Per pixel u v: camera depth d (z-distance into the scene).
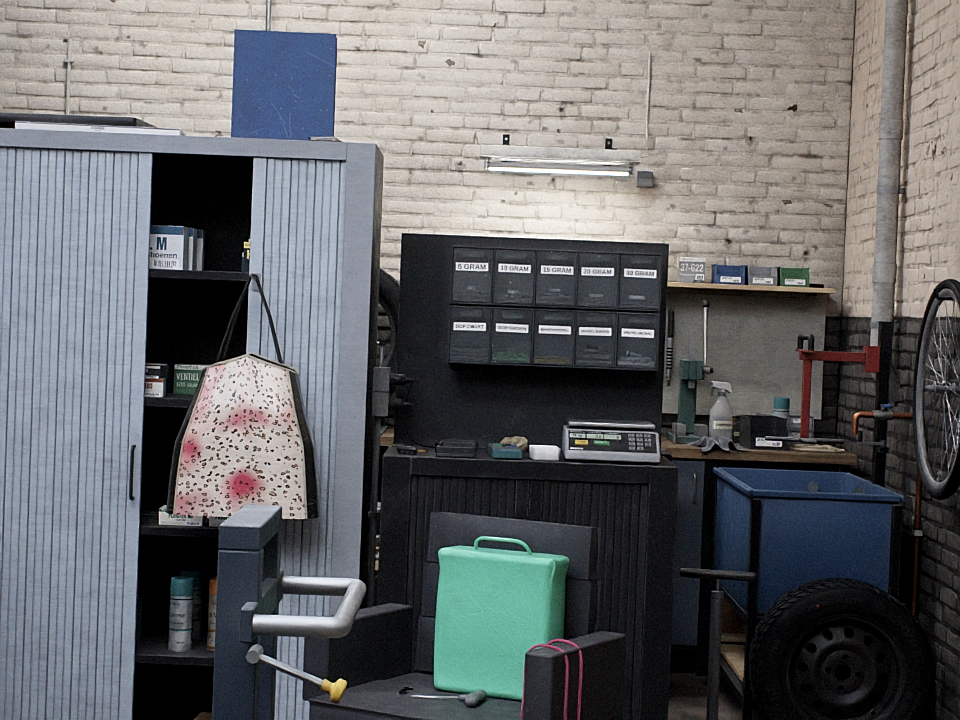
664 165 8.025
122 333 5.048
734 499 6.697
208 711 5.478
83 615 5.066
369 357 5.115
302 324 5.050
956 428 6.052
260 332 5.049
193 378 5.331
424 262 5.438
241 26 8.006
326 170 5.038
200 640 5.338
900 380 6.874
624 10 8.007
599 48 8.012
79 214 5.044
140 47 8.007
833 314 8.039
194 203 5.443
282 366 5.024
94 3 8.006
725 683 7.257
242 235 5.446
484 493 5.060
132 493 5.023
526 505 5.056
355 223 5.030
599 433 5.144
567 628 4.358
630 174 7.759
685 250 8.032
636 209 8.029
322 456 5.057
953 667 5.980
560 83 8.014
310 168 5.038
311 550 5.063
